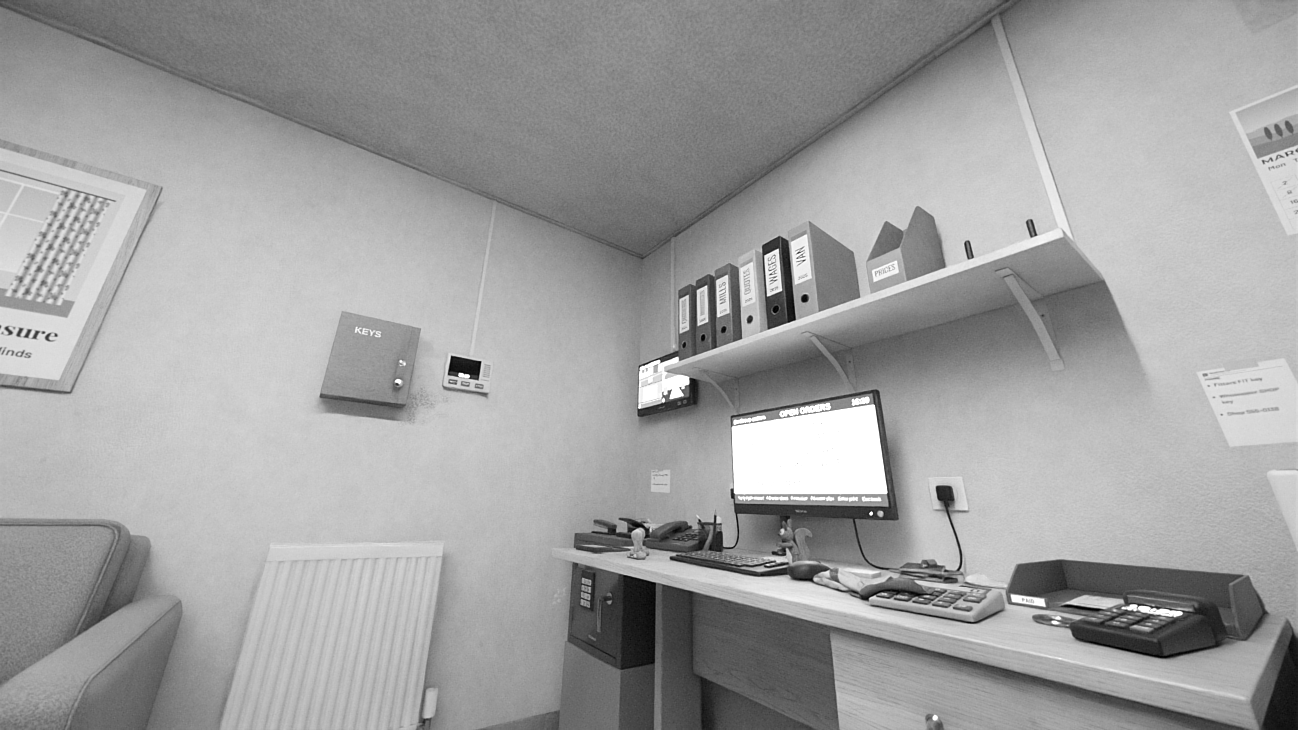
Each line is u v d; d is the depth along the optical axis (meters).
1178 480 0.898
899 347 1.399
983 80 1.363
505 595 1.854
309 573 1.434
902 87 1.580
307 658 1.384
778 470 1.462
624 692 1.547
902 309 1.225
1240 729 0.407
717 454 1.928
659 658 1.535
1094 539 0.974
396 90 1.702
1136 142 1.054
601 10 1.402
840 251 1.517
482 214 2.231
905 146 1.524
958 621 0.650
